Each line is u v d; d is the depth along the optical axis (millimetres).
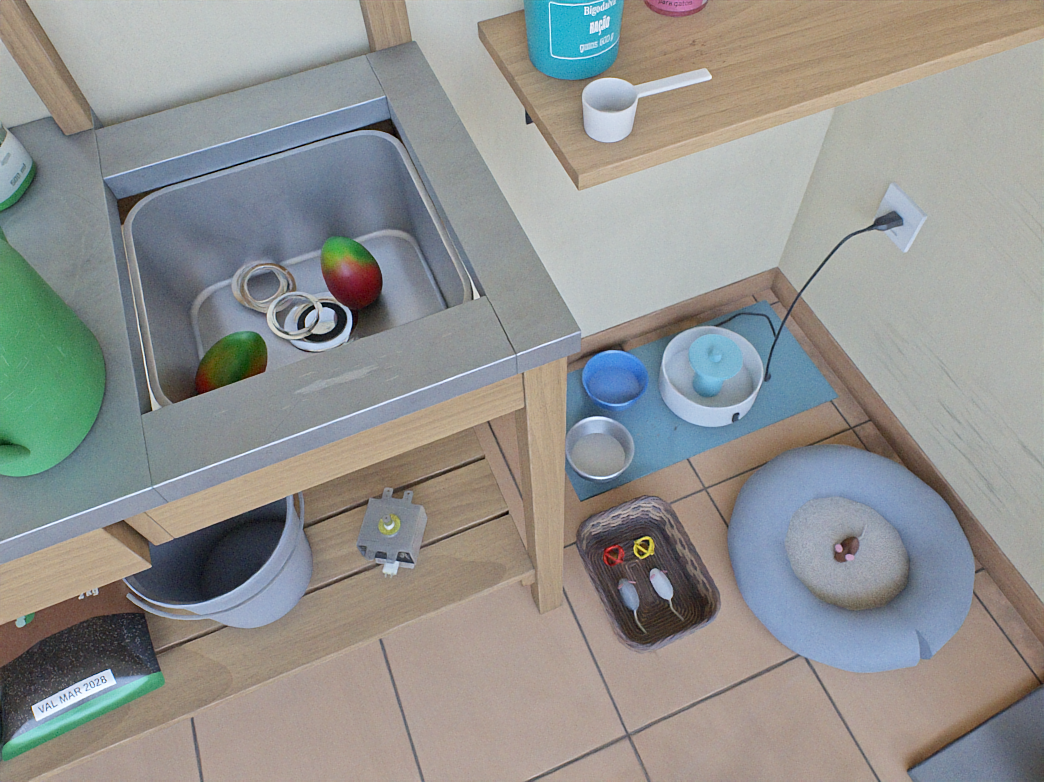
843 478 1386
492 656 1329
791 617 1263
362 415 614
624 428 1501
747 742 1239
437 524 1229
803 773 1211
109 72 817
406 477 1276
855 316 1477
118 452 599
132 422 613
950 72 1078
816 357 1628
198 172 805
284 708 1300
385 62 850
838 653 1234
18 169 749
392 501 1156
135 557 658
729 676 1294
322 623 1152
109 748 1077
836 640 1235
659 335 1676
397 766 1244
